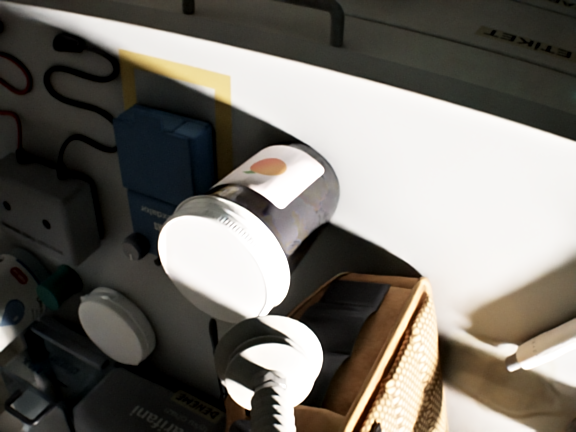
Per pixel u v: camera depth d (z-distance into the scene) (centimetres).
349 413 32.9
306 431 32.4
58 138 53.5
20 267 63.7
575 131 33.4
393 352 37.7
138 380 63.1
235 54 40.5
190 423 59.4
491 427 46.6
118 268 58.9
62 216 51.9
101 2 46.8
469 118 35.1
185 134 43.2
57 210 51.7
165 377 65.1
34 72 50.8
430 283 42.4
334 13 46.3
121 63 45.5
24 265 64.0
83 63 47.5
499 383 43.8
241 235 33.9
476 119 34.9
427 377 41.0
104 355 65.7
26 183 52.9
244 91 41.7
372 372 35.1
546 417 43.4
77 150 53.1
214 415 60.1
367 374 35.3
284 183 37.8
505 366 42.8
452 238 39.8
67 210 51.8
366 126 38.7
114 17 44.2
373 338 37.6
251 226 34.6
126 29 43.7
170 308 58.1
